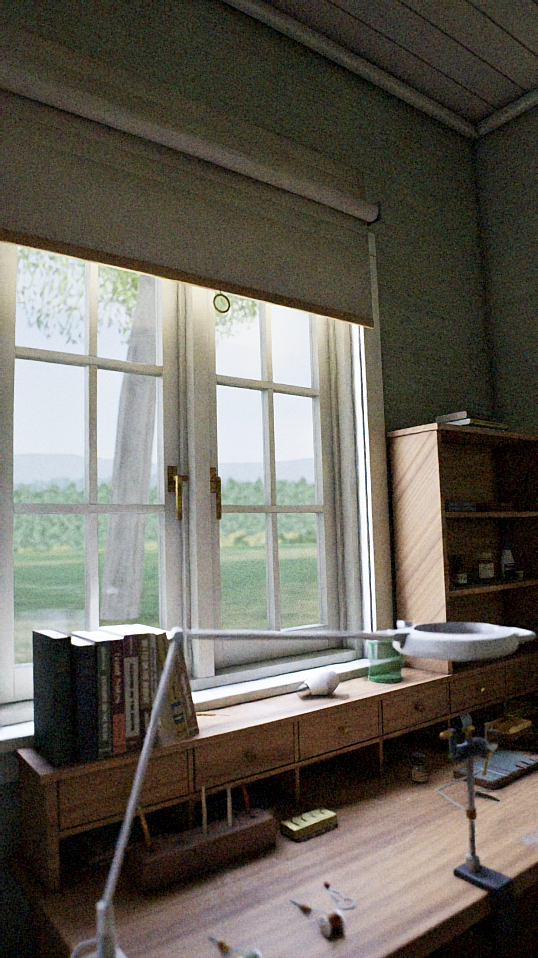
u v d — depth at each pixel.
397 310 1.824
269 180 1.481
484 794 1.237
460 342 1.993
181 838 1.004
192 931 0.834
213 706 1.298
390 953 0.776
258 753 1.189
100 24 1.327
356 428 1.710
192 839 1.000
